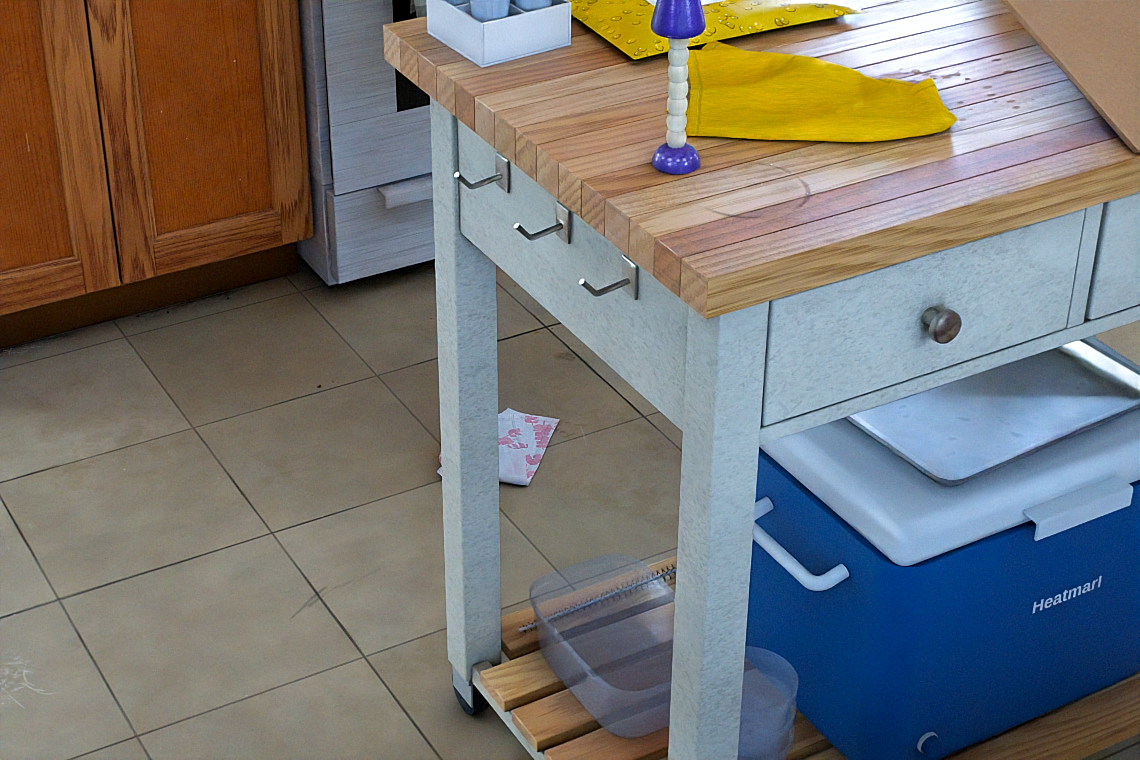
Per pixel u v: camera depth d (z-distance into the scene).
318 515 2.838
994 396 2.218
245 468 2.935
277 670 2.554
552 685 2.356
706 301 1.598
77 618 2.640
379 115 3.174
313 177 3.263
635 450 2.983
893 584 2.068
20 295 3.090
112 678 2.539
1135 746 2.447
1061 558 2.171
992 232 1.729
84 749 2.428
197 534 2.798
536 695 2.350
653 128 1.821
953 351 1.827
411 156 3.242
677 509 2.857
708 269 1.599
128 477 2.914
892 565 2.055
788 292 1.638
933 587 2.079
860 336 1.754
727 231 1.654
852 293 1.724
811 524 2.164
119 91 3.013
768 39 2.000
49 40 2.920
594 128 1.821
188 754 2.422
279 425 3.033
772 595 2.288
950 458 2.115
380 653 2.584
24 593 2.683
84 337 3.247
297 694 2.516
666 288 1.735
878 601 2.091
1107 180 1.773
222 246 3.231
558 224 1.872
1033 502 2.088
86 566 2.734
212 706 2.496
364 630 2.623
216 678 2.540
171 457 2.958
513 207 1.964
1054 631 2.236
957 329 1.770
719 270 1.597
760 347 1.695
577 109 1.855
